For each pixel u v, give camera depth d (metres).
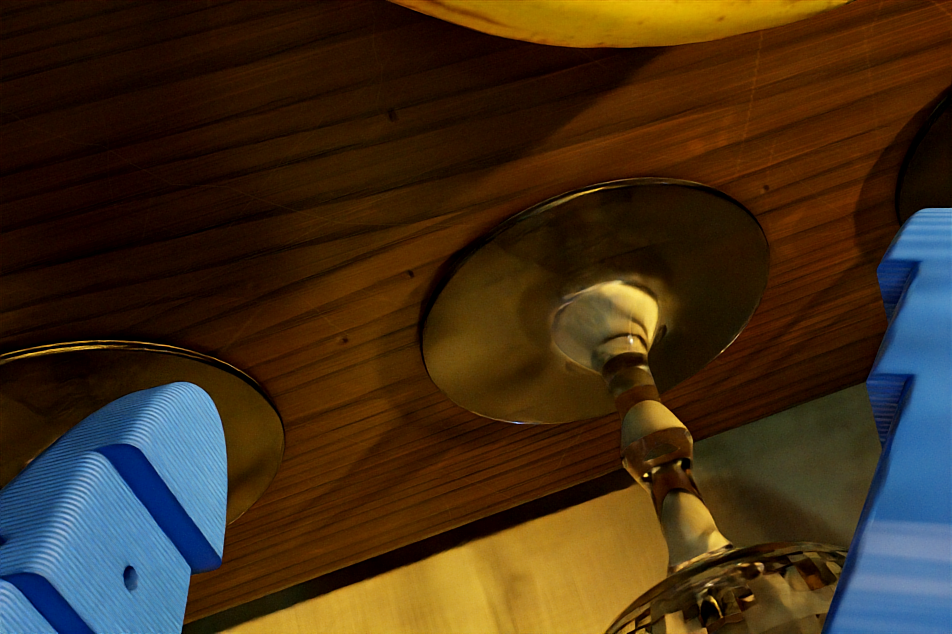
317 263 0.253
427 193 0.250
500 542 0.363
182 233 0.236
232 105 0.220
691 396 0.329
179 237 0.236
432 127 0.239
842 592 0.062
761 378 0.334
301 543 0.315
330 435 0.290
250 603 0.356
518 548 0.362
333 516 0.312
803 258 0.305
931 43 0.269
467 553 0.361
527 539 0.363
